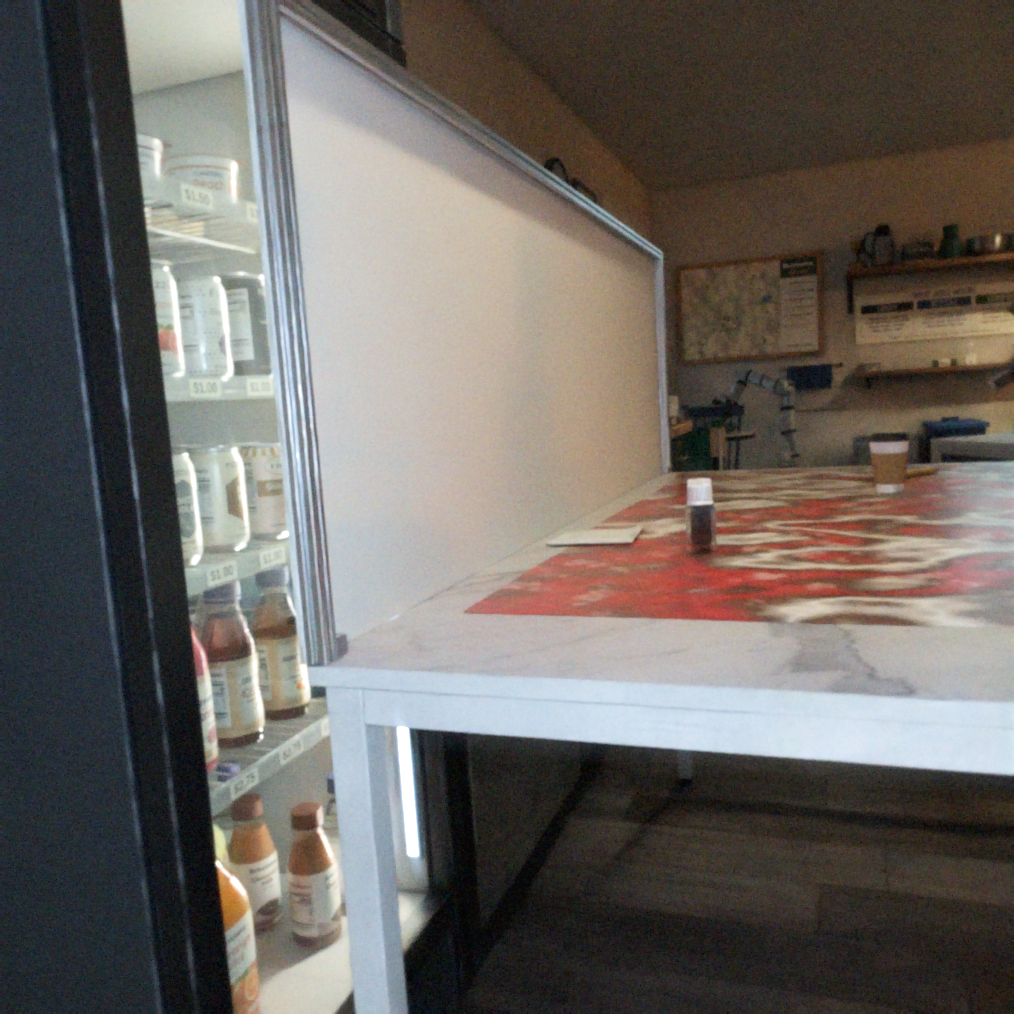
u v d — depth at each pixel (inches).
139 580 29.43
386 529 35.32
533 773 66.35
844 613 31.79
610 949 66.42
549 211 56.13
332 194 31.96
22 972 34.07
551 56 145.43
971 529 46.81
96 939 32.44
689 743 25.96
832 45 148.73
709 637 30.01
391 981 31.37
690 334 247.86
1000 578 35.52
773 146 209.91
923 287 227.09
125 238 28.71
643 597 36.31
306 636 29.71
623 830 84.33
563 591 38.41
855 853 77.54
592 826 85.51
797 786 91.09
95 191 27.88
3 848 33.48
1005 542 42.74
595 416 65.83
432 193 39.89
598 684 26.28
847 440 238.32
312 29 29.82
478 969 59.75
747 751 25.39
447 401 41.03
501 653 29.74
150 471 29.57
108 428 29.00
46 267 28.96
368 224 34.38
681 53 147.85
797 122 191.71
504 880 60.22
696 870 76.50
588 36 138.30
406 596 36.84
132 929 31.74
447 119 40.18
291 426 28.82
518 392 50.12
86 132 27.69
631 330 77.79
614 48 143.81
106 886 31.89
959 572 37.05
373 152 34.86
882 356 232.57
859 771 93.61
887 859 76.27
